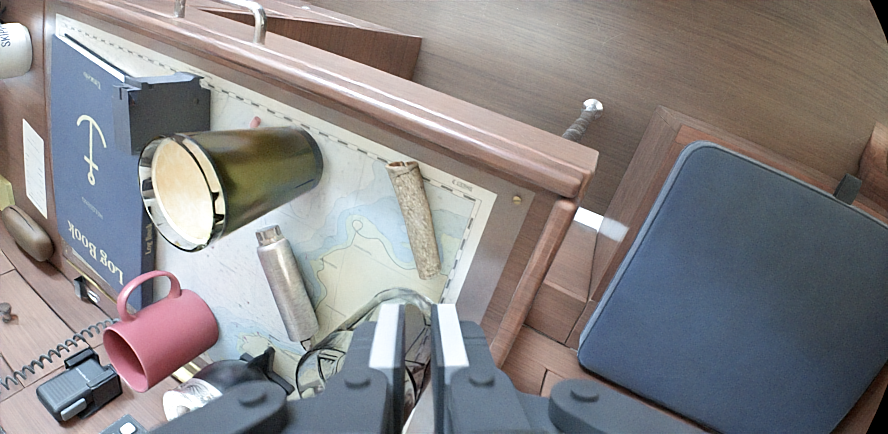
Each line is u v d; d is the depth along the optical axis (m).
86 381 0.478
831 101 0.781
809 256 0.496
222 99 0.372
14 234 0.620
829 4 0.724
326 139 0.338
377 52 0.944
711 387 0.604
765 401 0.574
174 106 0.340
